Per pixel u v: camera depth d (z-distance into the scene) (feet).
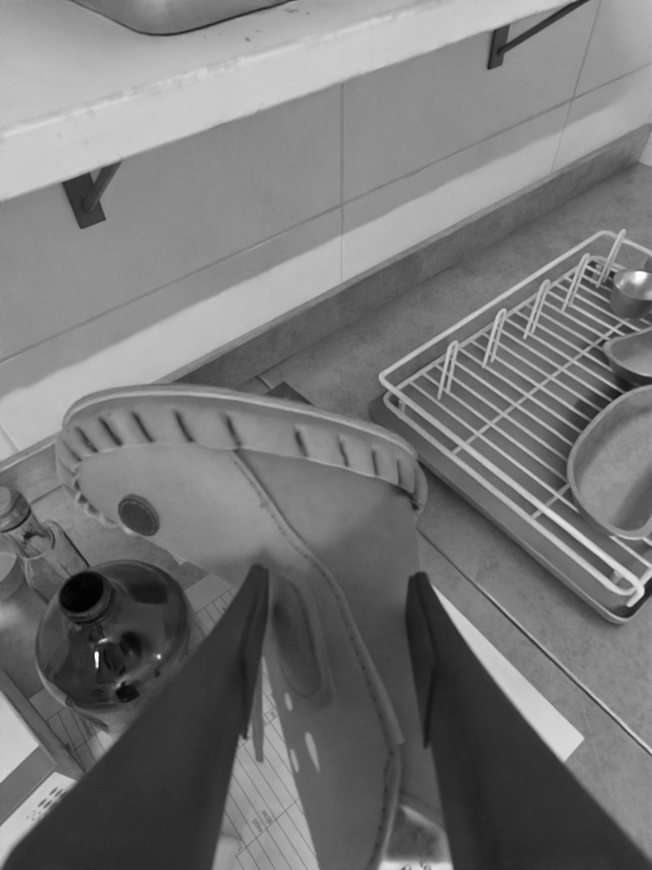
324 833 0.435
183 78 0.693
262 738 0.530
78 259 1.560
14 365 1.630
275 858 1.303
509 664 1.556
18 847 0.226
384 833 0.370
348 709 0.408
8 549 1.776
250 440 0.508
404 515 0.560
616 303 2.235
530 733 0.290
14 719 1.285
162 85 0.682
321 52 0.785
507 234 2.822
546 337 2.349
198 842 0.246
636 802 1.358
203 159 1.614
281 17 0.814
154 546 1.802
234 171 1.700
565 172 2.808
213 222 1.762
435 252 2.516
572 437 2.027
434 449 2.007
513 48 2.132
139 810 0.239
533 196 2.752
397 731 0.396
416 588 0.432
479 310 2.137
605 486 1.770
